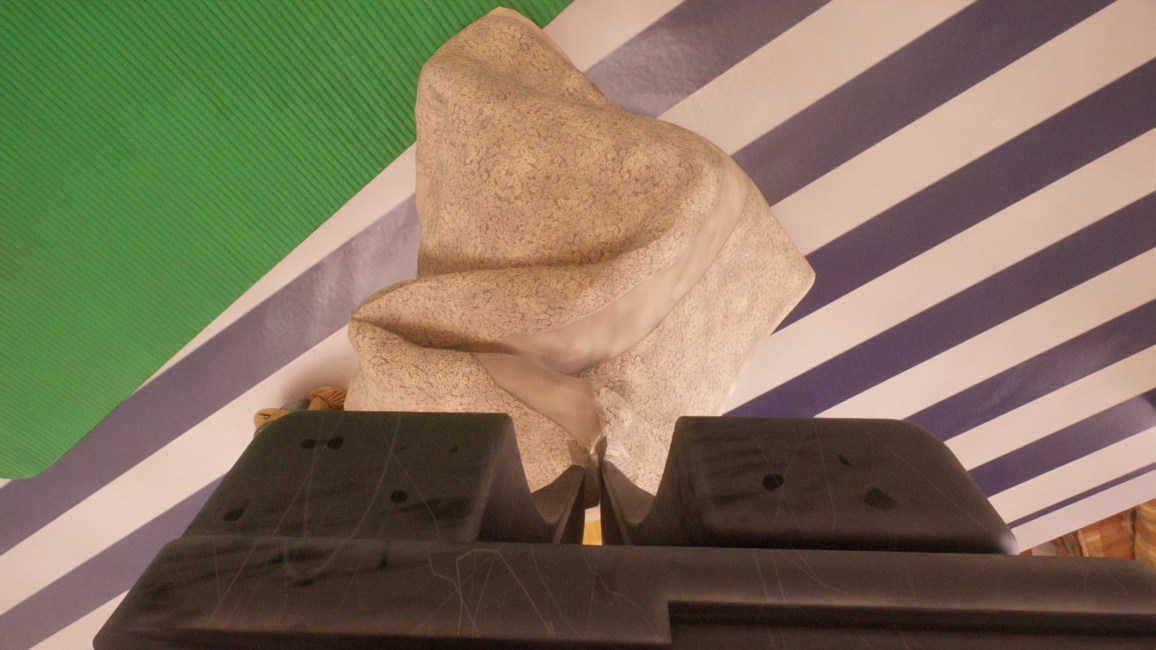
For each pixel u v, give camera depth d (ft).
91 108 0.598
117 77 0.585
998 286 0.767
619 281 0.422
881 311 0.777
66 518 0.885
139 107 0.599
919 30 0.612
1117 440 0.912
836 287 0.756
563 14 0.588
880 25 0.607
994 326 0.797
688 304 0.521
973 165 0.685
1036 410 0.874
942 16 0.606
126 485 0.859
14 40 0.565
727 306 0.591
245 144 0.622
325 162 0.635
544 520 0.198
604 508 0.386
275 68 0.588
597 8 0.587
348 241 0.694
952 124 0.661
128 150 0.619
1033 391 0.856
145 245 0.671
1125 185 0.707
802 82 0.631
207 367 0.768
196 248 0.675
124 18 0.560
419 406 0.481
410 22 0.574
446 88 0.474
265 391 0.791
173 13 0.560
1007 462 0.924
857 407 0.854
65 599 0.972
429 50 0.587
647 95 0.630
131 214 0.652
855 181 0.688
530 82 0.555
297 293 0.723
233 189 0.644
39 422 0.782
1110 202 0.716
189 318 0.718
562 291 0.423
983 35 0.617
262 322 0.740
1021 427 0.889
